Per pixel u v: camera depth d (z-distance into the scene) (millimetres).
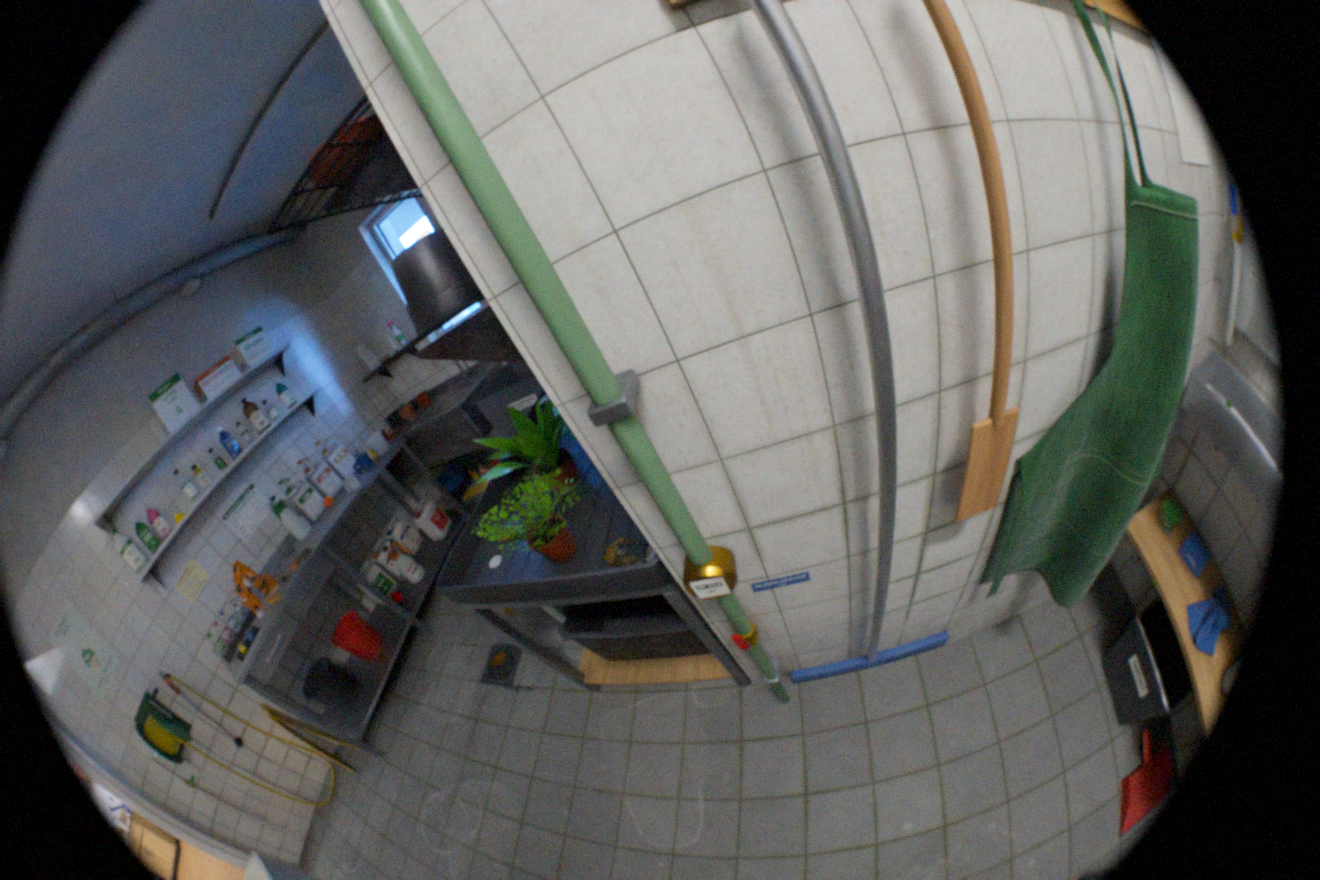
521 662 1535
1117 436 264
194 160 635
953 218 255
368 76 224
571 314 321
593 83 242
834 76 206
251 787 712
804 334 361
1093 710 313
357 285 2243
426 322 475
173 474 1057
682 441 464
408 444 2296
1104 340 257
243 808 573
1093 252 203
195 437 1231
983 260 269
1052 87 113
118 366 741
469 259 354
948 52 131
